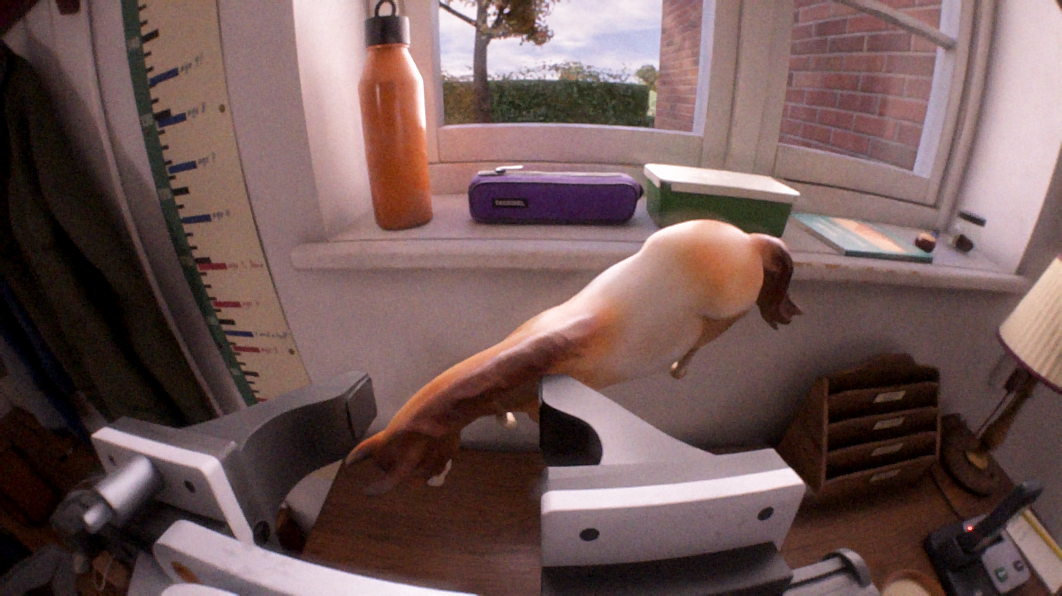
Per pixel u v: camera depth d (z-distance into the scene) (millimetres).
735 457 56
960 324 420
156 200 369
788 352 455
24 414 767
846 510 395
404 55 340
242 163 350
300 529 816
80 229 277
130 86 289
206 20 263
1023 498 191
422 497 461
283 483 89
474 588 358
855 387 419
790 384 485
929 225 518
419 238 394
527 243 376
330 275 421
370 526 417
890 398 397
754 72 435
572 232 404
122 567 470
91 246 290
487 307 435
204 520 52
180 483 51
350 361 488
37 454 652
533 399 132
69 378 529
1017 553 223
